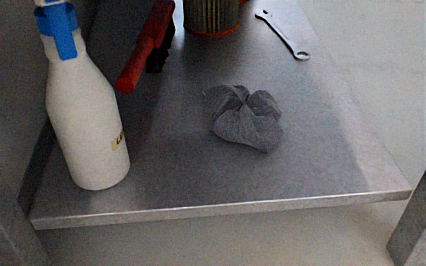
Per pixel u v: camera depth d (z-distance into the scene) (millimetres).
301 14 801
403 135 691
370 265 503
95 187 445
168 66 655
